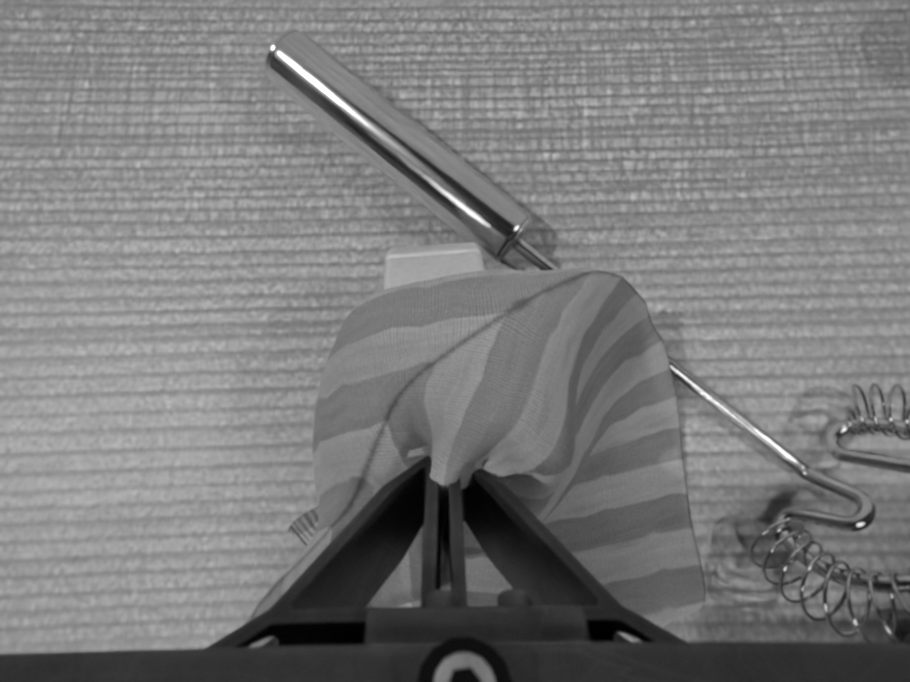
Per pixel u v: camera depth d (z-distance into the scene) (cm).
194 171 21.0
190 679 5.2
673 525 17.9
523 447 10.8
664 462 18.3
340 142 21.2
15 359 19.8
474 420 10.7
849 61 21.5
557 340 12.1
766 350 19.4
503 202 18.2
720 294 19.8
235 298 20.1
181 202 20.8
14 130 21.4
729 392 19.2
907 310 19.6
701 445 18.9
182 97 21.6
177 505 18.7
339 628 8.9
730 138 21.0
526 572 10.9
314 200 20.7
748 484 18.6
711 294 19.8
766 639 17.7
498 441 10.8
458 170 18.3
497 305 12.2
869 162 20.7
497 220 18.1
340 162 21.0
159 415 19.3
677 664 5.2
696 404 19.1
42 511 18.8
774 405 19.1
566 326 12.4
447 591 6.2
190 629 18.0
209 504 18.7
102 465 19.0
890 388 19.1
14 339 19.9
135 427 19.3
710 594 18.0
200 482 18.9
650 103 21.3
